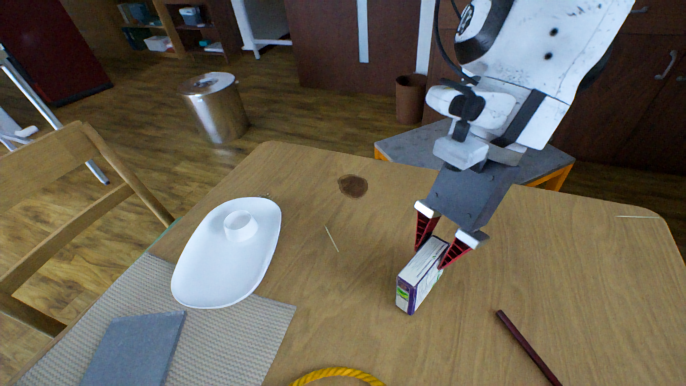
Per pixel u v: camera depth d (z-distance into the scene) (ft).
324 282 1.448
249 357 1.213
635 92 4.287
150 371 1.177
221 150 6.621
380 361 1.174
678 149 4.551
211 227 1.723
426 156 2.953
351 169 2.073
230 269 1.507
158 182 5.945
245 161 2.244
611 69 4.218
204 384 1.157
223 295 1.401
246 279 1.457
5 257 4.805
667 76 4.038
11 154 2.082
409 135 3.250
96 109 8.769
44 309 4.060
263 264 1.508
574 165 5.349
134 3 11.379
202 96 6.006
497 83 0.919
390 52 7.119
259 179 2.072
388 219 1.711
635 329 1.187
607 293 1.301
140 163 6.494
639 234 1.507
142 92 9.450
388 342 1.224
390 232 1.641
